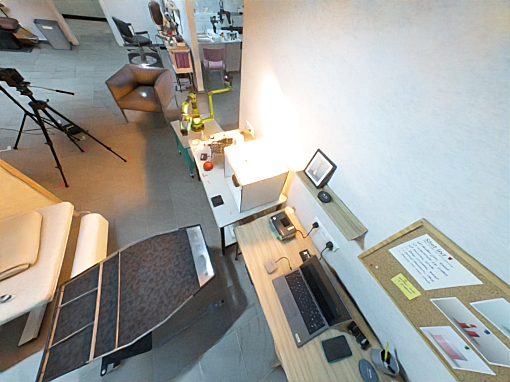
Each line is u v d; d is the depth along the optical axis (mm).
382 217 905
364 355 1121
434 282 789
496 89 544
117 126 3321
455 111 609
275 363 1480
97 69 4557
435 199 709
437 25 605
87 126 3254
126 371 1536
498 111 549
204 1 5664
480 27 546
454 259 711
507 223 595
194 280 1280
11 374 1546
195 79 4226
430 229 736
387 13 700
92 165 2731
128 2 5106
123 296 1214
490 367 746
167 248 1398
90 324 1128
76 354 1073
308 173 1245
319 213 1331
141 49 4895
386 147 801
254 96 1778
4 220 1510
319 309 1203
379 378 1080
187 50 3752
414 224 777
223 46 4586
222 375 1539
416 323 917
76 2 6221
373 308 1134
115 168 2726
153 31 5633
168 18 4446
